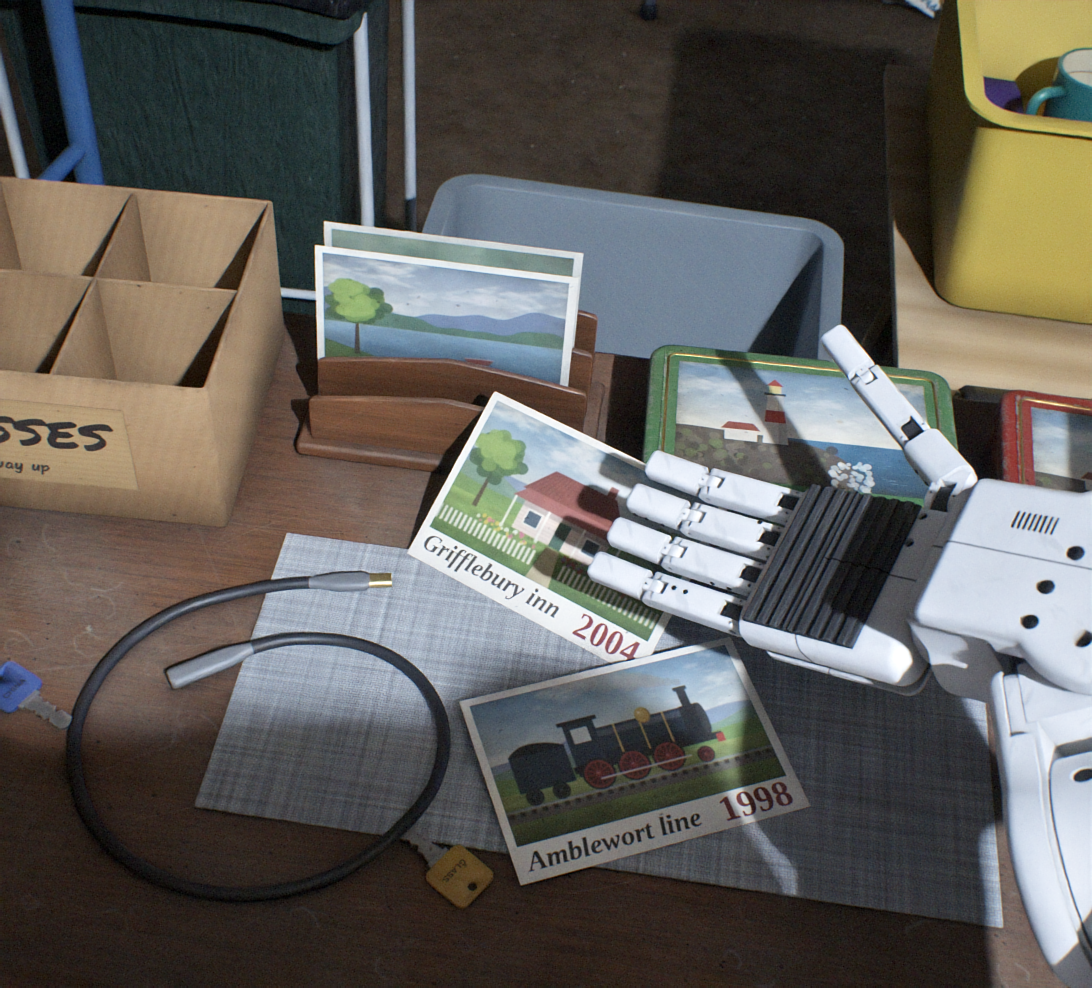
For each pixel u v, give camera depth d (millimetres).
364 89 1493
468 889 703
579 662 797
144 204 896
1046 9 1542
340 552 841
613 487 817
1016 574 565
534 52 2685
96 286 835
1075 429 862
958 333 1355
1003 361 1331
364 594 821
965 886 717
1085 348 1348
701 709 773
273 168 1557
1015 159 1247
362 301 869
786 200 2416
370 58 1638
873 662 634
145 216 903
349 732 760
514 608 818
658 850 723
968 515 591
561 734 758
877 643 633
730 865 719
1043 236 1301
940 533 602
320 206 1589
